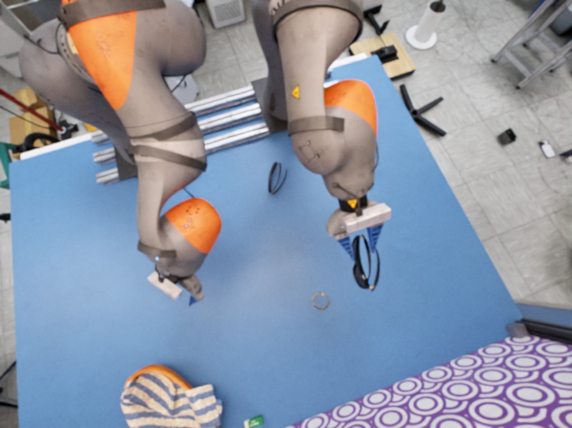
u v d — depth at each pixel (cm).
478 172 188.5
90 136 104.9
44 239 92.8
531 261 170.2
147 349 82.2
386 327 82.9
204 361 81.0
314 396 77.9
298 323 83.7
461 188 185.3
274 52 75.2
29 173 100.3
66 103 61.5
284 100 91.8
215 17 220.8
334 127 35.1
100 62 34.5
